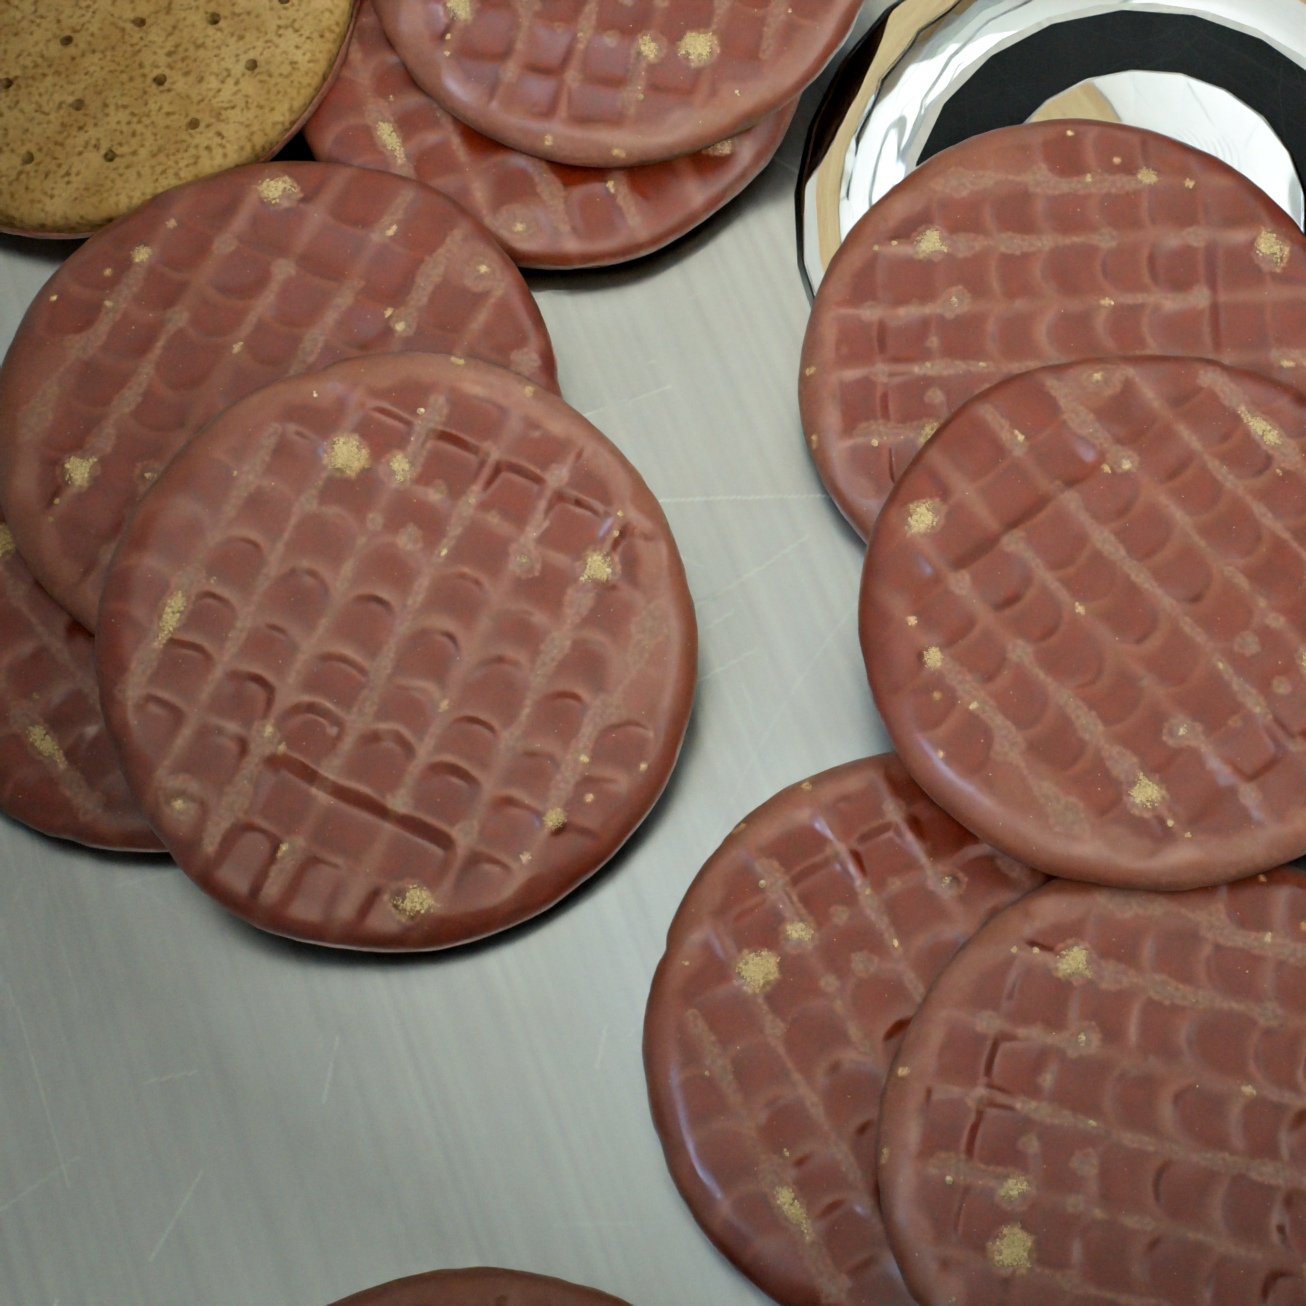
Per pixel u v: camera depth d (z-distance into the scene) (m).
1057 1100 0.328
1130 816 0.338
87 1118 0.336
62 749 0.347
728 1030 0.336
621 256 0.382
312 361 0.365
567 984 0.344
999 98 0.399
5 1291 0.327
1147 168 0.382
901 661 0.348
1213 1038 0.332
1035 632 0.349
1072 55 0.402
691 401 0.378
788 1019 0.336
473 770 0.344
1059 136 0.385
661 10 0.386
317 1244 0.331
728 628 0.365
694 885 0.345
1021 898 0.340
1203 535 0.355
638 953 0.346
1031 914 0.338
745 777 0.356
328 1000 0.343
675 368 0.380
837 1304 0.323
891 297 0.376
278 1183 0.333
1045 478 0.360
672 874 0.351
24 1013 0.341
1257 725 0.343
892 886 0.344
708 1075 0.333
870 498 0.365
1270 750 0.343
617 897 0.349
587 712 0.347
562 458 0.353
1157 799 0.339
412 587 0.346
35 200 0.379
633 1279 0.330
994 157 0.383
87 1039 0.340
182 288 0.369
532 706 0.346
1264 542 0.354
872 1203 0.328
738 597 0.366
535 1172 0.335
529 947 0.346
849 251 0.379
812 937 0.341
